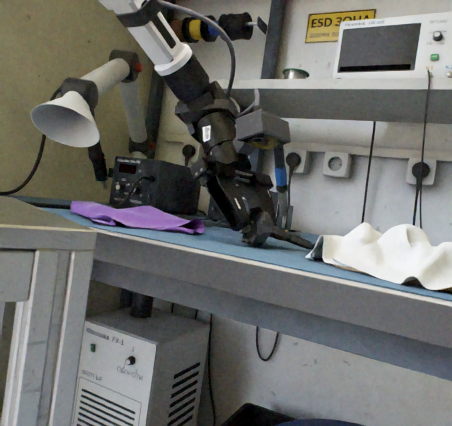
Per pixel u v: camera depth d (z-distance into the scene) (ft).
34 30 3.490
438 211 3.430
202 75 1.946
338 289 1.235
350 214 3.743
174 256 1.497
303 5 4.032
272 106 3.458
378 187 3.647
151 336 3.345
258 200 1.944
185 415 3.708
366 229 1.672
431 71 2.681
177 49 1.841
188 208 3.776
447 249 1.463
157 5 1.697
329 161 3.702
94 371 3.466
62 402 1.008
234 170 1.849
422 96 2.640
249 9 4.290
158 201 3.361
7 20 3.282
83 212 2.060
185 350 3.563
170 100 4.677
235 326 4.193
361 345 1.324
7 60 3.323
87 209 2.059
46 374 0.998
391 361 1.282
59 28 3.693
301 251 1.914
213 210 3.316
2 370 3.645
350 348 1.338
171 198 3.517
